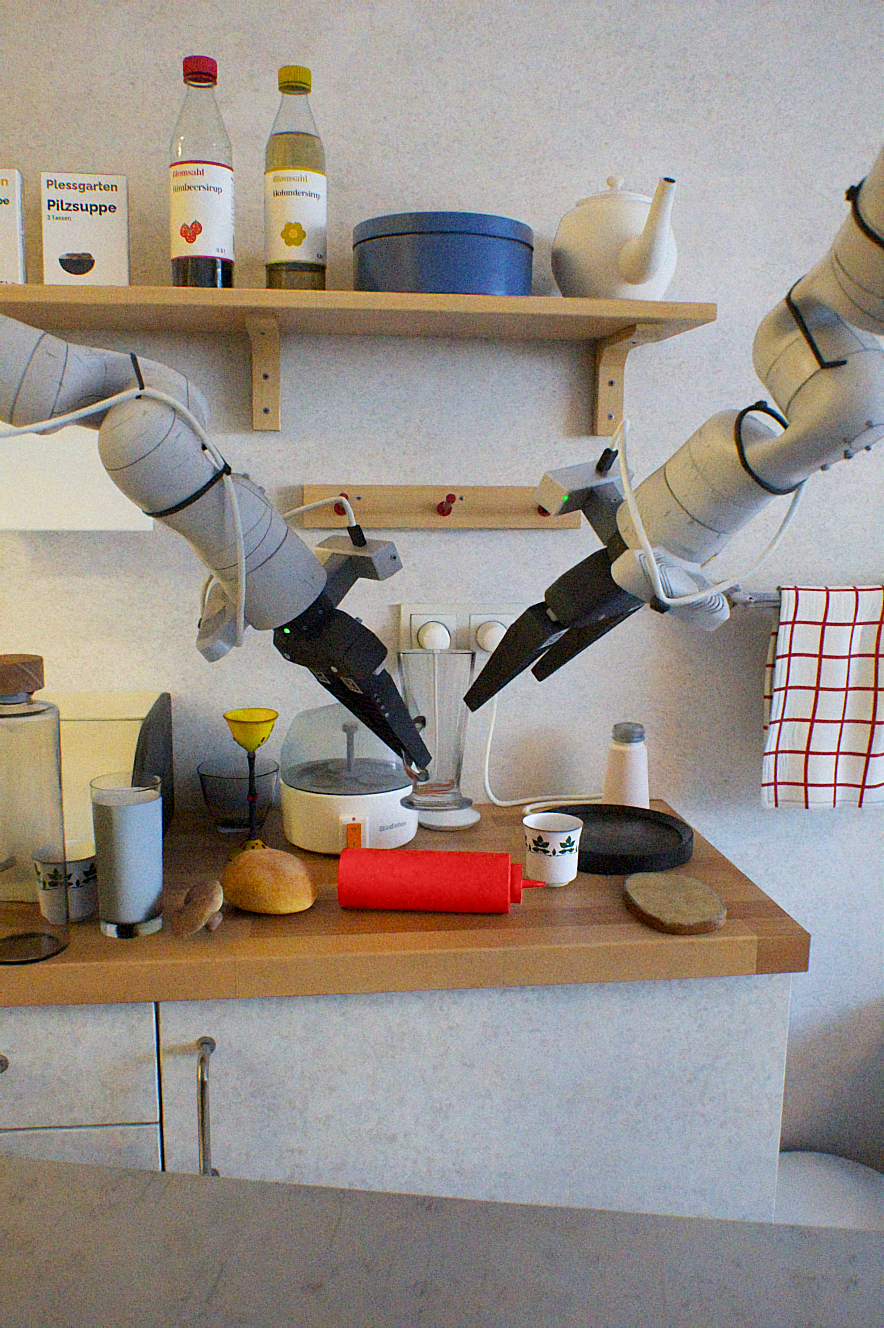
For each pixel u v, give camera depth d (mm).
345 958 945
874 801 1363
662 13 1264
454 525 1313
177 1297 600
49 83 1200
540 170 1276
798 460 698
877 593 1329
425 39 1238
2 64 1191
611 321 1144
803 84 1295
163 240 1240
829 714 1338
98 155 1218
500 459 1323
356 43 1231
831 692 1334
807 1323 584
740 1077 1042
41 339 765
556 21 1252
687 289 1317
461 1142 1019
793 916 1464
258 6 1213
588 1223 665
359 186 1255
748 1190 1063
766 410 749
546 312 1106
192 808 1346
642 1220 668
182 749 1333
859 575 1399
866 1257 635
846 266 607
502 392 1311
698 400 1340
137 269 1242
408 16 1232
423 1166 1018
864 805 1362
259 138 1235
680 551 772
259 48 1220
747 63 1284
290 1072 988
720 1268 626
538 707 1377
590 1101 1028
